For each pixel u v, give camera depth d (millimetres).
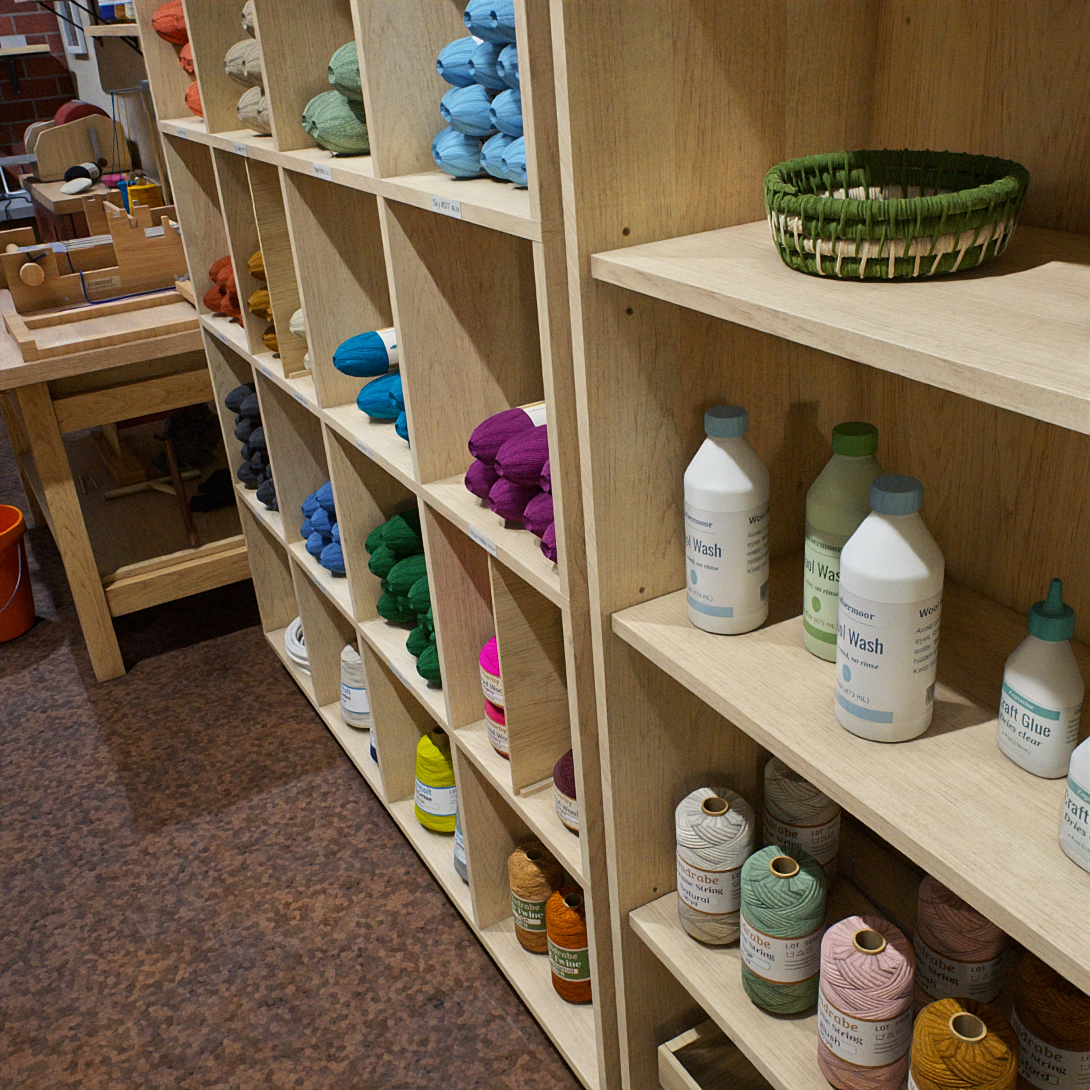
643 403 987
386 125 1208
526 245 1334
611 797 1136
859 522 887
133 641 2756
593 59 856
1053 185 857
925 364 632
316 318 1605
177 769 2280
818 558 917
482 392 1373
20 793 2248
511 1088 1566
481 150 1151
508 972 1608
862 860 1246
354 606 1798
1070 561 937
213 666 2624
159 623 2827
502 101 1077
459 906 1737
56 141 3685
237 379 2293
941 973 999
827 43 950
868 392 1089
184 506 2620
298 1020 1698
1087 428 553
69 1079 1635
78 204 3377
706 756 1180
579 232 900
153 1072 1635
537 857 1611
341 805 2139
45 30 4487
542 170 931
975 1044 855
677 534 1057
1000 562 1003
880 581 792
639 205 918
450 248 1290
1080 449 900
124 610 2575
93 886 1993
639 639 1015
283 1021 1698
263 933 1861
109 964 1827
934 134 940
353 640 2223
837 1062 973
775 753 872
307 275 1578
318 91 1501
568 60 847
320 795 2171
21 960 1849
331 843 2046
